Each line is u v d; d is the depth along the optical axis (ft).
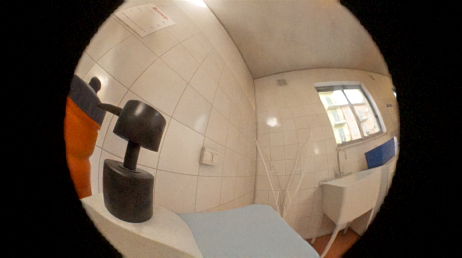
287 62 4.680
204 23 1.734
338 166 1.971
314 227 1.387
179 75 1.168
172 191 0.864
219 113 2.038
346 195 0.672
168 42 0.880
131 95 0.579
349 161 1.774
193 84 1.430
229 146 2.229
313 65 4.106
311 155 2.983
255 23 2.790
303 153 3.206
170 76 1.028
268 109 4.933
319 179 2.390
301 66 4.580
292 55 4.092
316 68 4.182
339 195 0.896
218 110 2.018
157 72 0.839
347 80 2.553
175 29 0.914
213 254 0.189
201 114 1.554
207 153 1.428
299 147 3.395
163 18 0.570
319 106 3.456
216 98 2.001
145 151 0.706
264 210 0.899
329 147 2.623
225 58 2.747
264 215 0.751
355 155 1.628
